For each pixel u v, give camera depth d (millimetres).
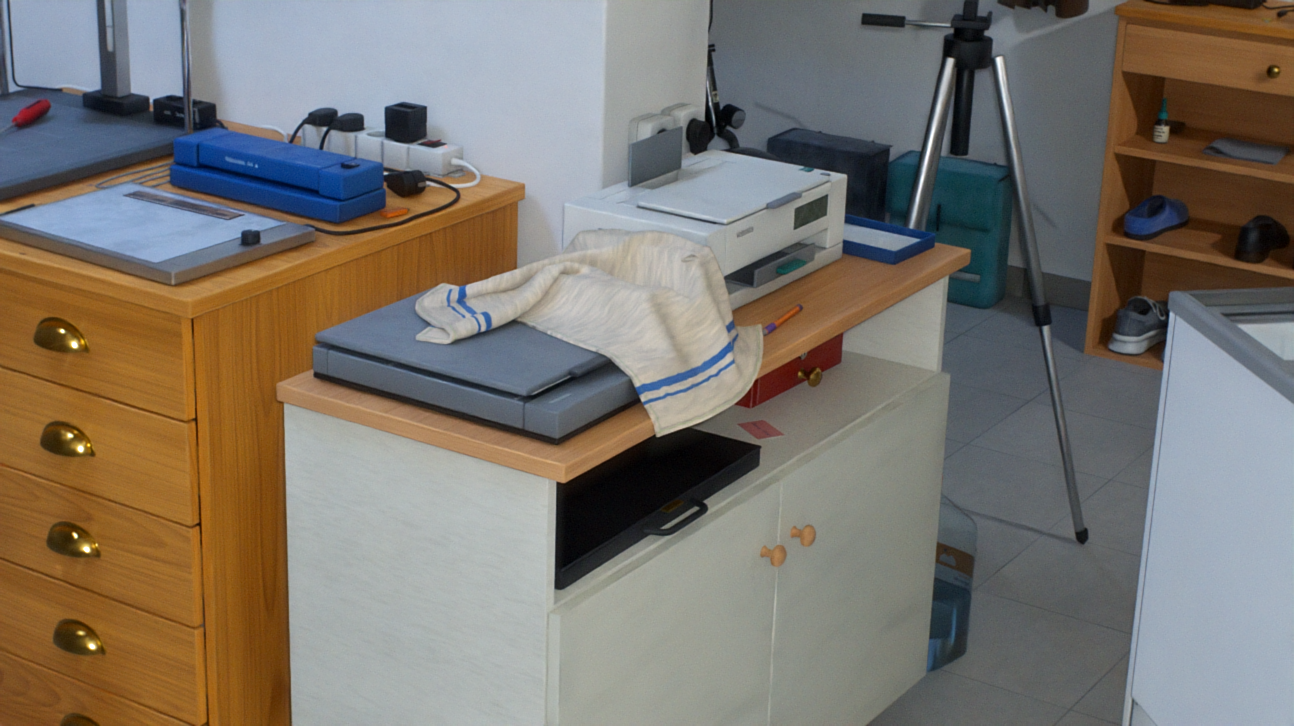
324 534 2898
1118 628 4084
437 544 2794
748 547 3105
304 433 2868
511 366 2758
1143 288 5692
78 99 3790
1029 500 4625
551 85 3428
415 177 3384
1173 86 5505
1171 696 3103
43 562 3237
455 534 2773
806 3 6006
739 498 3076
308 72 3689
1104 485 4713
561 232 3494
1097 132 5655
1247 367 2832
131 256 2997
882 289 3303
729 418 3347
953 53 4126
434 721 2881
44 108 3643
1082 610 4149
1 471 3233
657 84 3503
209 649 3119
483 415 2729
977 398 5175
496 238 3470
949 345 5516
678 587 2958
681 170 3376
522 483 2691
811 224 3319
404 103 3547
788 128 6141
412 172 3388
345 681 2951
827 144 5933
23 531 3243
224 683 3144
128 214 3176
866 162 5835
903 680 3677
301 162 3271
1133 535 4476
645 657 2923
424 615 2840
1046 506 4599
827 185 3336
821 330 3128
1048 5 5468
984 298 5777
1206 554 2978
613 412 2772
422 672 2869
